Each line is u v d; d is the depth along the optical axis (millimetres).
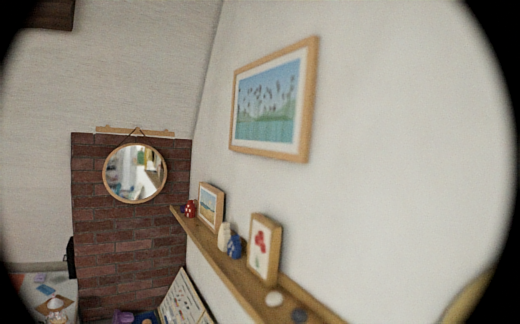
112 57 1035
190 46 1164
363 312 441
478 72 287
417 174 370
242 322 866
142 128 1284
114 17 951
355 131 478
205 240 912
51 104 1013
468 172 304
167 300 1418
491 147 277
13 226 1207
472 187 299
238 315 895
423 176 362
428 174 355
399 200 396
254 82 793
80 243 1196
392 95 409
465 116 308
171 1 1016
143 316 1356
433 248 342
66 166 1197
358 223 466
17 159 1052
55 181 1209
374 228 435
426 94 357
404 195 388
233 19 990
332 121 529
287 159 631
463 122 310
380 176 429
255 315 516
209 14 1118
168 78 1203
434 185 346
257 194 795
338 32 513
